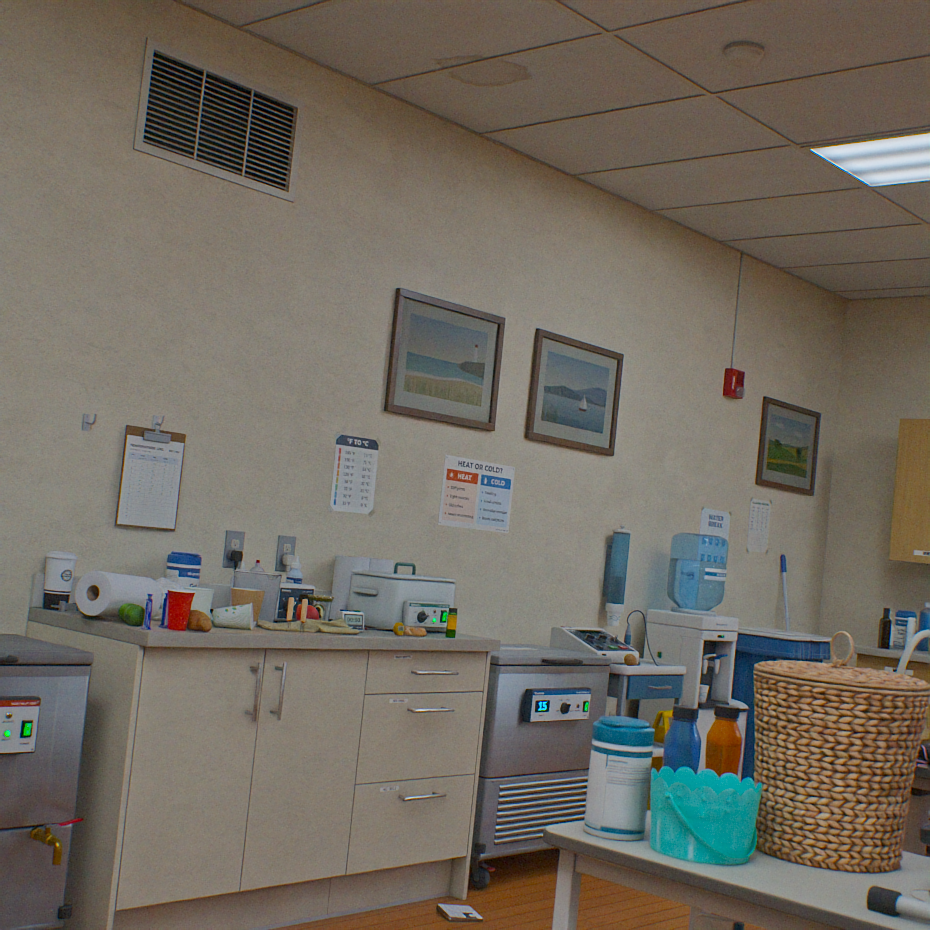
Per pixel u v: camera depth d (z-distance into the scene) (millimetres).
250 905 3953
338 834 4118
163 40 4224
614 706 6173
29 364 3923
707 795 2164
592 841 2249
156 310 4244
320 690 4041
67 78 3979
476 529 5416
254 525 4569
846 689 2198
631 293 6152
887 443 7474
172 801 3653
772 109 4695
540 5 4003
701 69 4386
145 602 3802
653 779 2233
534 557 5699
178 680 3654
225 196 4427
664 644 6121
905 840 3929
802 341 7364
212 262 4398
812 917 1958
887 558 7400
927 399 7345
